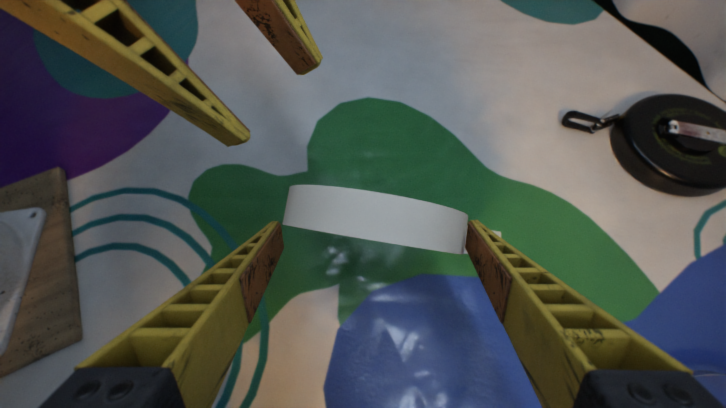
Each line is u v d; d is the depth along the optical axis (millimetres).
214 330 96
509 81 353
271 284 270
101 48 86
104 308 267
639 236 275
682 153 279
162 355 89
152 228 295
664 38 1503
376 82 360
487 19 395
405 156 318
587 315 94
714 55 336
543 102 339
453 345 245
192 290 106
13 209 299
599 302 254
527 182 301
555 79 351
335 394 235
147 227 296
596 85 346
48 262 276
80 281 277
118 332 259
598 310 93
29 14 83
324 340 250
